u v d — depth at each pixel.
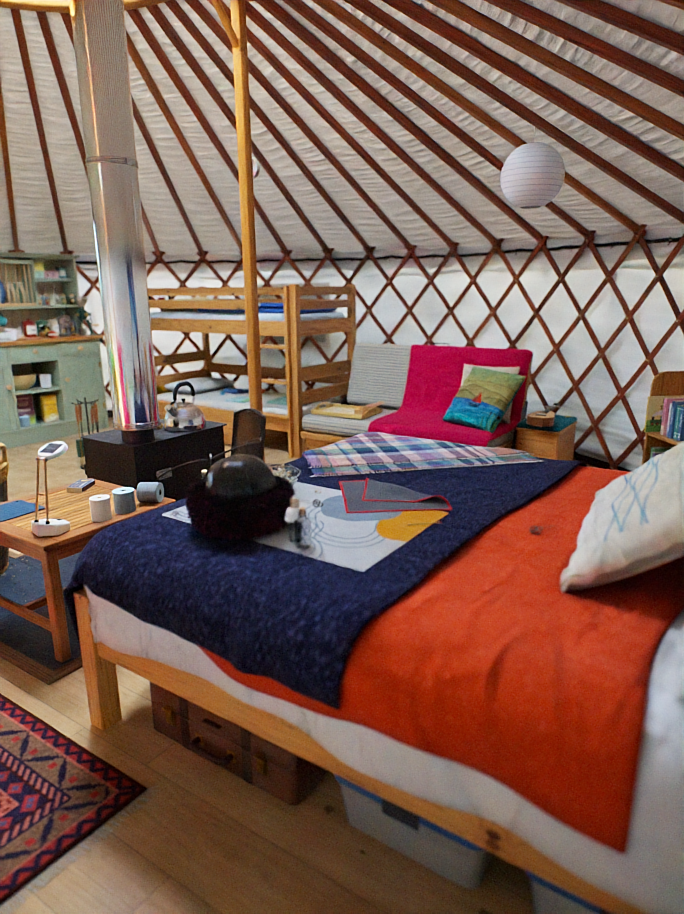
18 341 5.063
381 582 1.353
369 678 1.174
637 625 1.200
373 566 1.438
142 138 4.498
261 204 5.231
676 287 3.690
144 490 2.401
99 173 2.481
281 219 5.414
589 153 3.250
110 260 2.565
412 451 2.412
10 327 5.455
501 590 1.354
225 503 1.570
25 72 3.797
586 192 3.673
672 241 3.670
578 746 0.973
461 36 2.739
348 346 5.187
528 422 3.947
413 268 5.527
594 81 2.577
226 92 3.982
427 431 3.994
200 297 5.591
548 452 3.970
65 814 1.541
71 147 4.522
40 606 2.336
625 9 2.027
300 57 3.472
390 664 1.162
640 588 1.343
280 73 3.648
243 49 3.117
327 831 1.493
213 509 1.571
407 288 5.608
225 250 6.026
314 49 3.341
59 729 1.848
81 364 5.597
